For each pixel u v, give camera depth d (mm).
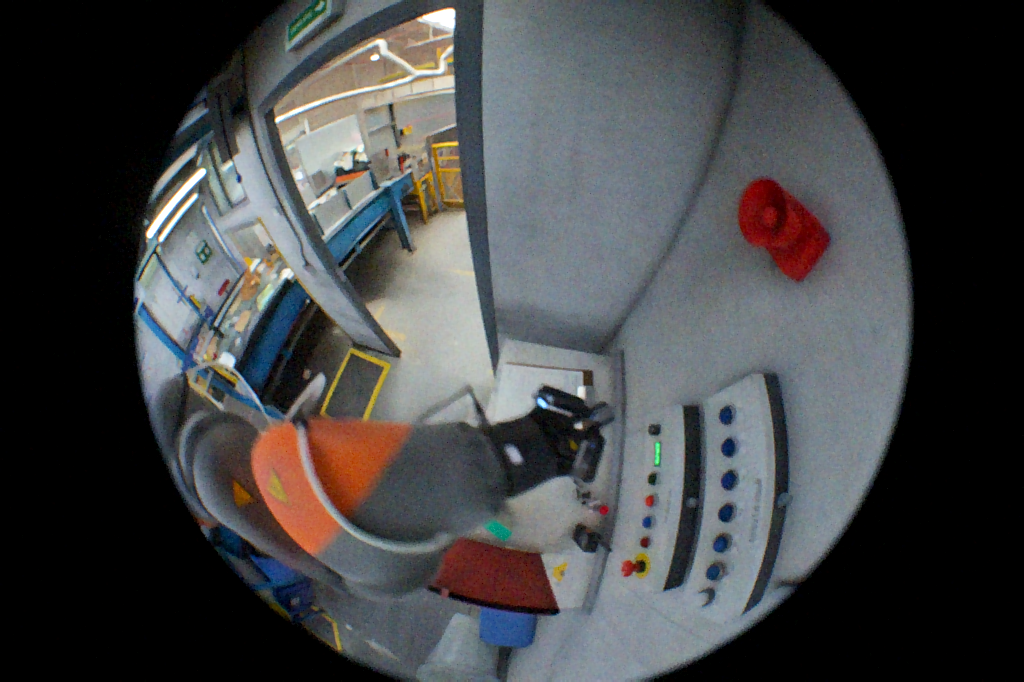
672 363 460
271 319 949
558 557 401
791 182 123
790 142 95
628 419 616
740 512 97
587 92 299
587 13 147
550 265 700
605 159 411
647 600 128
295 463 63
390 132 1707
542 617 379
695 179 375
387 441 117
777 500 67
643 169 404
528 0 135
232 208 565
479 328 2058
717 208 327
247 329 844
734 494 123
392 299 2212
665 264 566
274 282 1142
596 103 314
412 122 1967
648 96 268
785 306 165
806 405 98
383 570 53
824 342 90
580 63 249
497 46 235
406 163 2197
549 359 831
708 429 224
